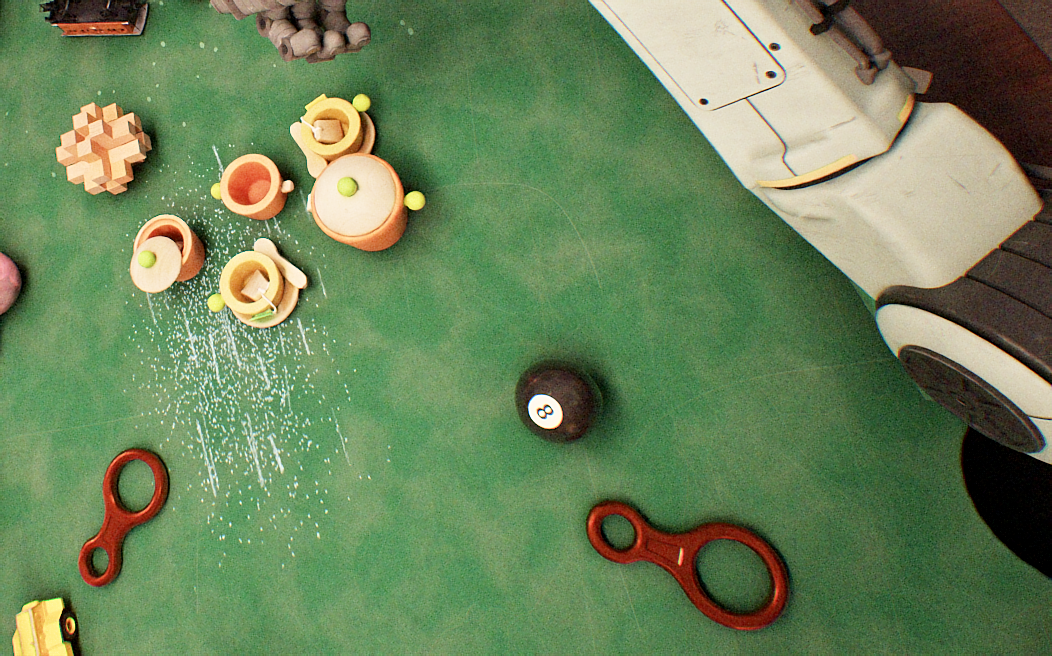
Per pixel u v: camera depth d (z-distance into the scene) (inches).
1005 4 46.95
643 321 21.96
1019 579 17.30
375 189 23.10
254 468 24.71
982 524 17.84
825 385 19.86
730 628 18.89
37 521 26.95
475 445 22.49
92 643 24.73
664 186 23.00
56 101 33.60
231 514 24.48
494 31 26.85
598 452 21.25
